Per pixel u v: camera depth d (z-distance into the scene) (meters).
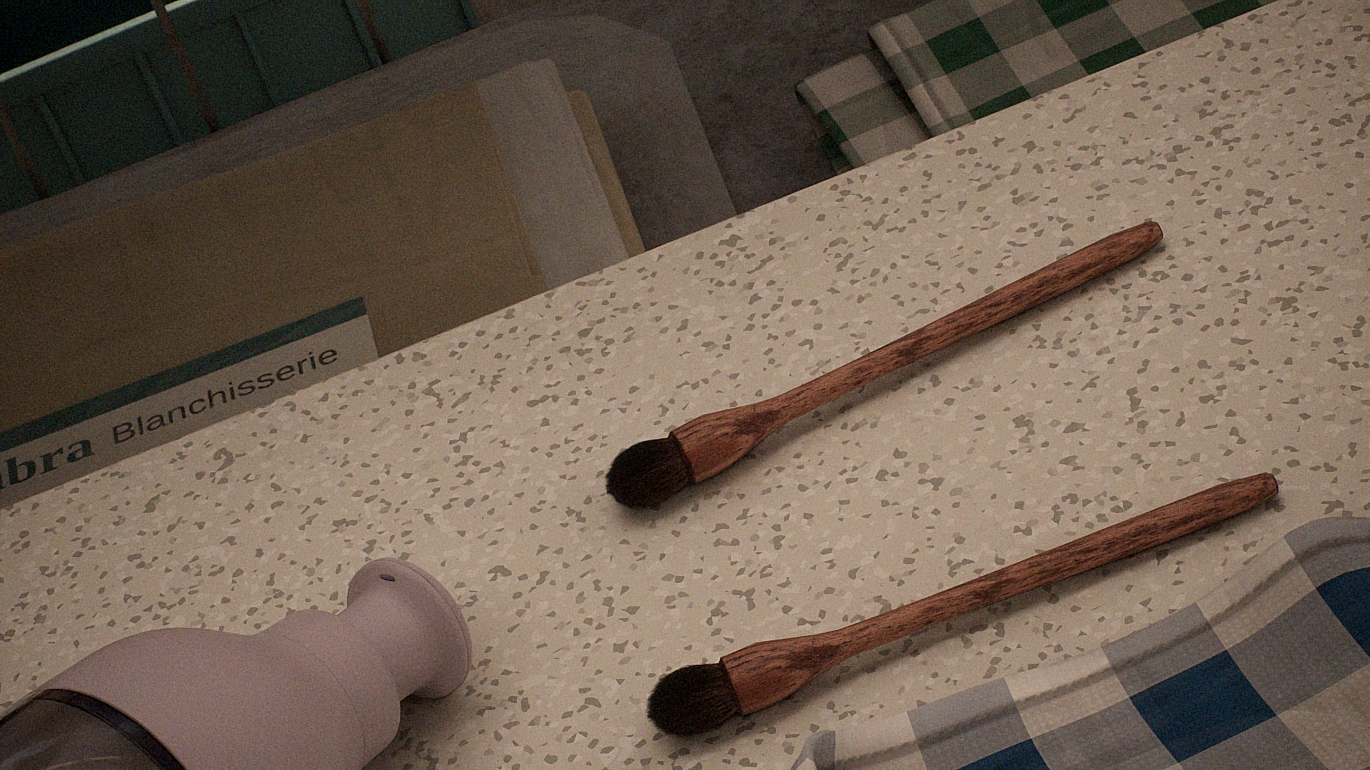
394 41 2.655
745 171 1.491
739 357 0.951
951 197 0.973
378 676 0.855
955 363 0.925
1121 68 0.992
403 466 0.957
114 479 0.987
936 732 0.824
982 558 0.872
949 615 0.854
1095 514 0.872
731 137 1.510
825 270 0.966
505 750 0.871
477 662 0.896
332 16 2.632
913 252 0.961
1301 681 0.812
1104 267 0.930
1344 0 0.986
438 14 2.652
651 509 0.918
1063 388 0.907
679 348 0.960
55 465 1.359
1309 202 0.931
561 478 0.936
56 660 0.941
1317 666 0.812
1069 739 0.820
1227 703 0.816
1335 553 0.824
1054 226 0.953
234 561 0.949
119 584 0.955
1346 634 0.811
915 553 0.880
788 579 0.886
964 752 0.822
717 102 1.530
